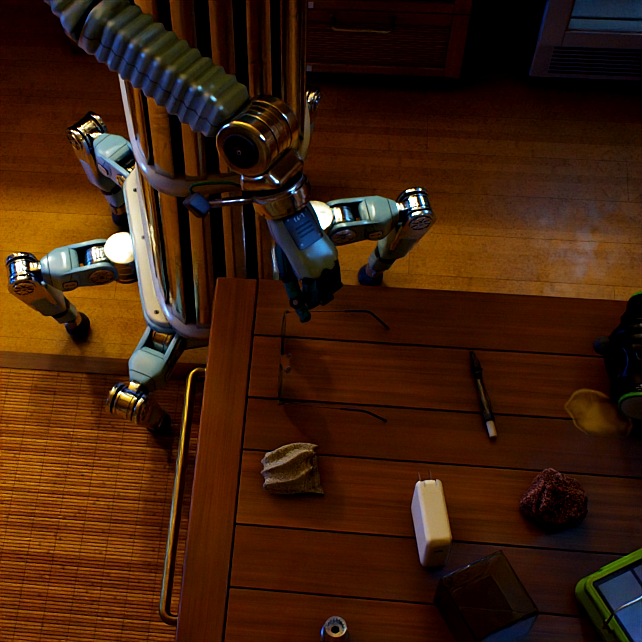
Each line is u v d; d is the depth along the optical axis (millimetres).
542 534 1620
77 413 2554
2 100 2915
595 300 1762
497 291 2610
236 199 1513
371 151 2783
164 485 2474
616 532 1614
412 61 2767
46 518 2460
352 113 2832
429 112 2819
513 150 2759
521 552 1612
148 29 1490
